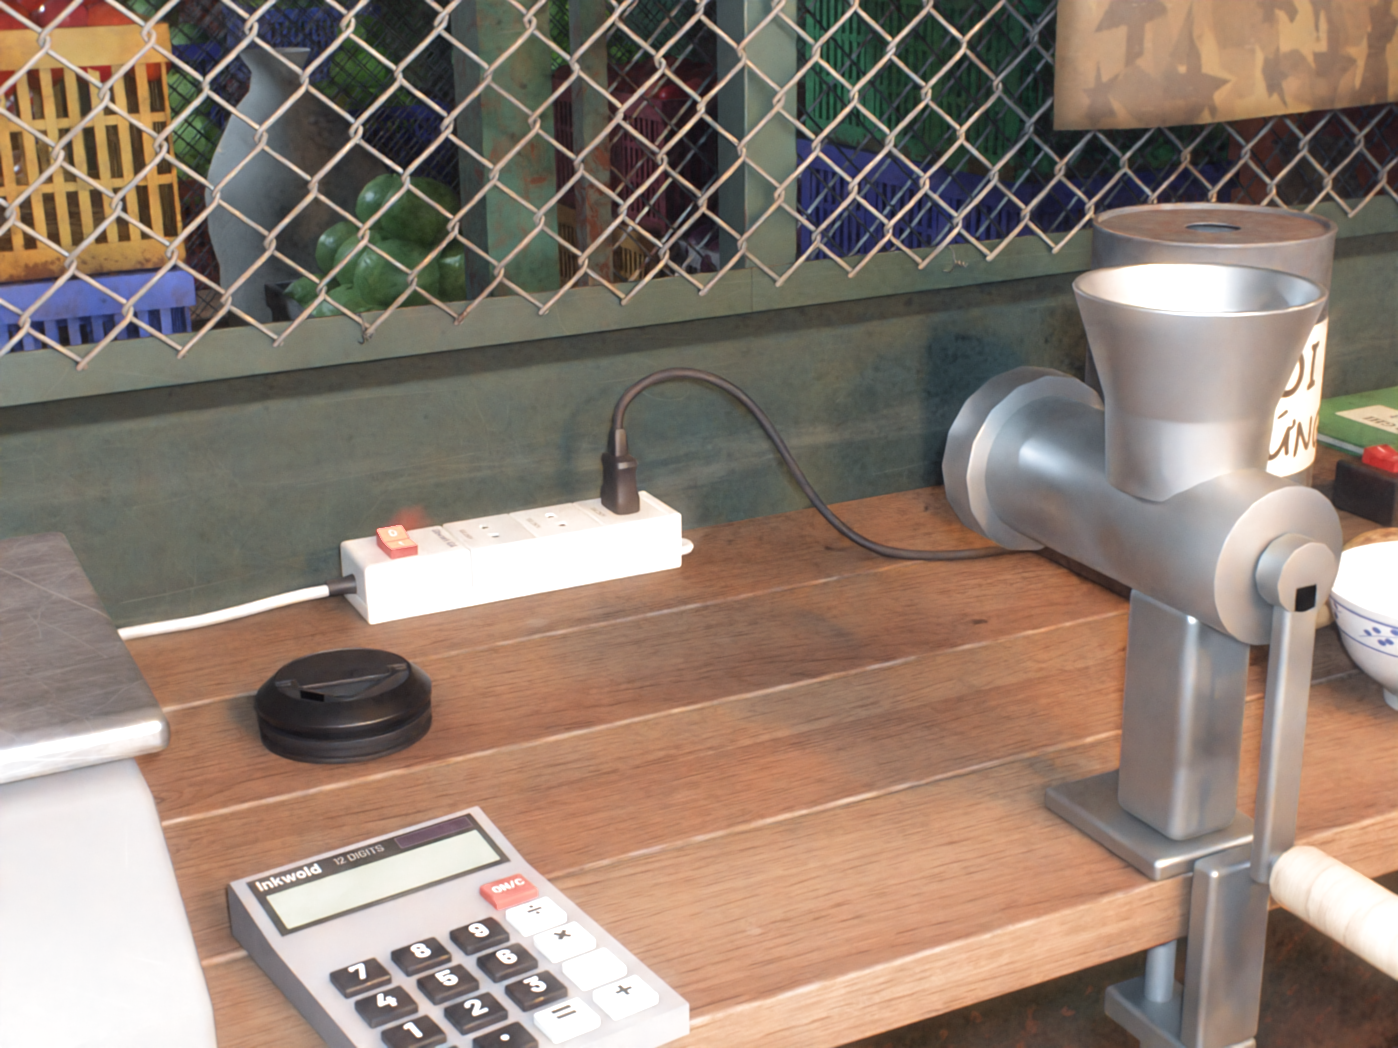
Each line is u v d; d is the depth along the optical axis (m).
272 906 0.702
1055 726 0.886
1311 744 0.864
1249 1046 0.776
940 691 0.925
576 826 0.800
